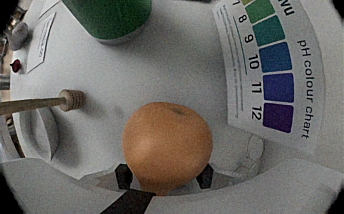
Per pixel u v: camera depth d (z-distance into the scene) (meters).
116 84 0.097
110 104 0.097
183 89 0.115
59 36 0.065
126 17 0.057
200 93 0.121
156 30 0.101
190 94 0.118
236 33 0.091
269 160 0.165
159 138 0.051
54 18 0.052
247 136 0.152
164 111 0.063
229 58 0.113
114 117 0.099
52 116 0.071
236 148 0.147
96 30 0.057
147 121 0.056
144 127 0.054
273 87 0.066
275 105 0.066
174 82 0.112
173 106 0.078
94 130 0.094
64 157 0.081
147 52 0.102
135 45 0.097
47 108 0.066
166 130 0.053
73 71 0.081
